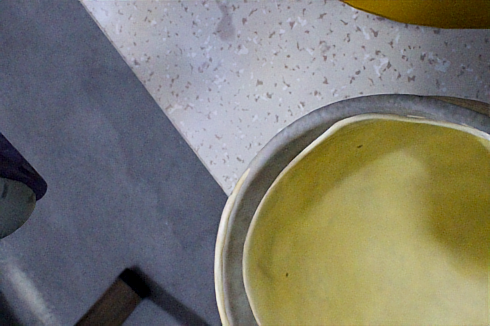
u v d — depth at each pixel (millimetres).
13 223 145
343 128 274
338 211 326
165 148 1621
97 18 411
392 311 335
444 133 300
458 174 314
